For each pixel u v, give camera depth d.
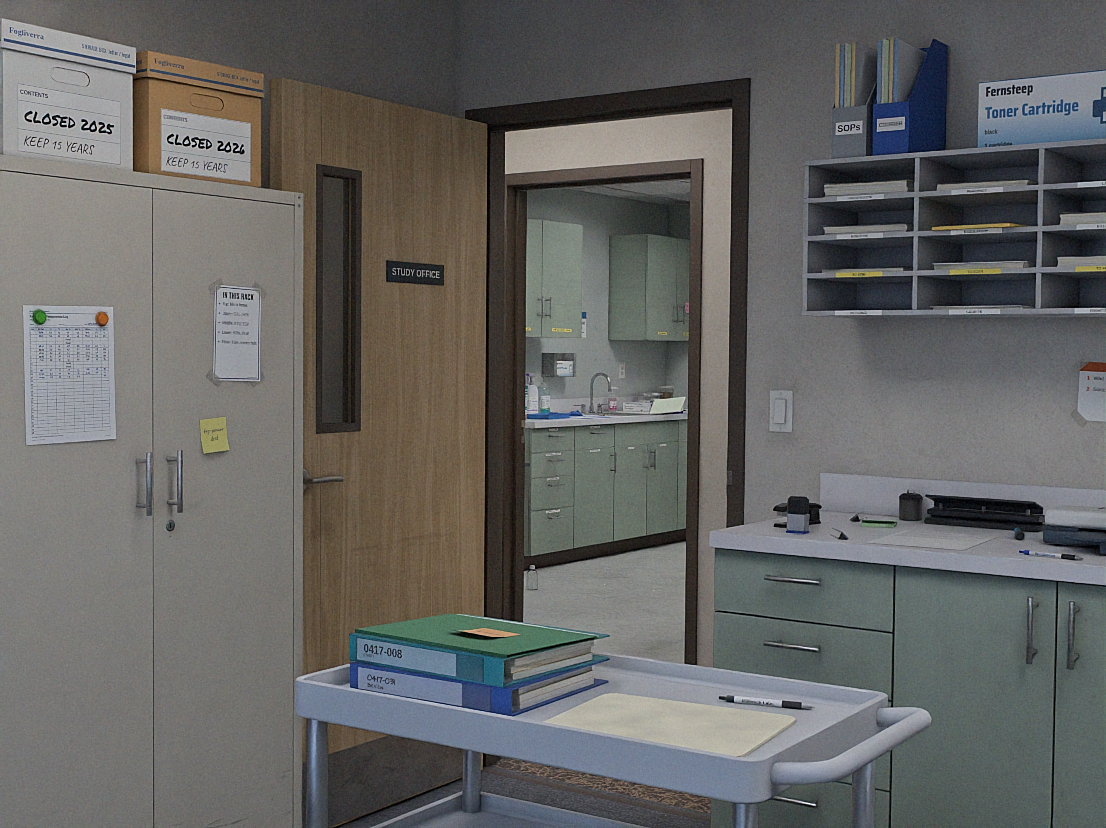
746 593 3.411
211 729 3.352
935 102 3.621
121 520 3.131
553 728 1.903
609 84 4.300
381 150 4.129
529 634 2.221
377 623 4.177
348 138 4.014
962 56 3.682
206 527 3.322
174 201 3.219
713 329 5.685
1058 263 3.272
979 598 3.088
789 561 3.344
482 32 4.570
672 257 10.545
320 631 3.981
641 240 10.308
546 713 2.073
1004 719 3.064
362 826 4.096
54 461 2.992
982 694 3.090
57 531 3.003
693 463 5.740
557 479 9.026
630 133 5.882
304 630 3.929
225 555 3.370
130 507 3.149
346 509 4.053
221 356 3.340
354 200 4.048
